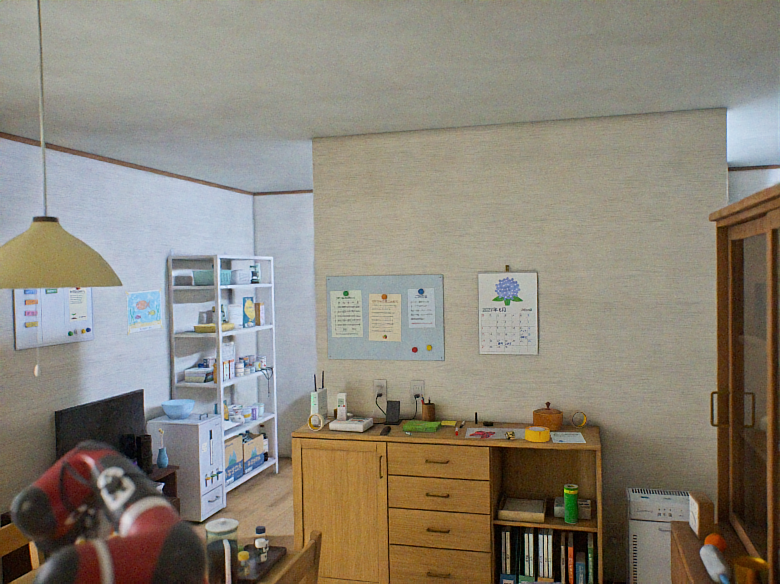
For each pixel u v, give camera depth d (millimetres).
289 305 6631
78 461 1300
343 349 4098
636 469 3696
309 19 2213
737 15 2246
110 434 4288
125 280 4816
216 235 6020
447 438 3516
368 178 4029
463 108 3439
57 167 4202
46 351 4101
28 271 1732
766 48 2588
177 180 5448
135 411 4529
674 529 2229
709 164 3554
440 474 3519
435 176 3926
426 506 3544
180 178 5466
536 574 3601
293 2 2074
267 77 2845
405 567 3584
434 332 3951
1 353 3784
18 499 1268
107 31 2287
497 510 3626
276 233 6641
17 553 3741
